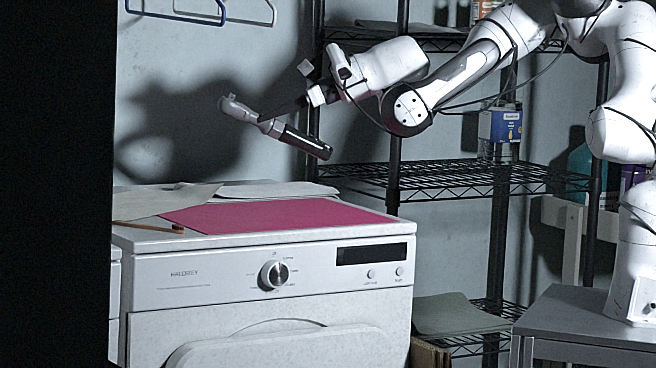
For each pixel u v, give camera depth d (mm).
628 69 2818
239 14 3475
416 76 3040
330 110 3646
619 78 2826
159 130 3412
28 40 973
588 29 2933
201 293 2738
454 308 3732
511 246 4011
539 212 4045
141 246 2662
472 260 3948
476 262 3956
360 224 2924
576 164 3875
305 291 2857
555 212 3906
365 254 2915
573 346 2686
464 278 3943
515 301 4048
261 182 3369
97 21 996
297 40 3567
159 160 3423
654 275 2759
